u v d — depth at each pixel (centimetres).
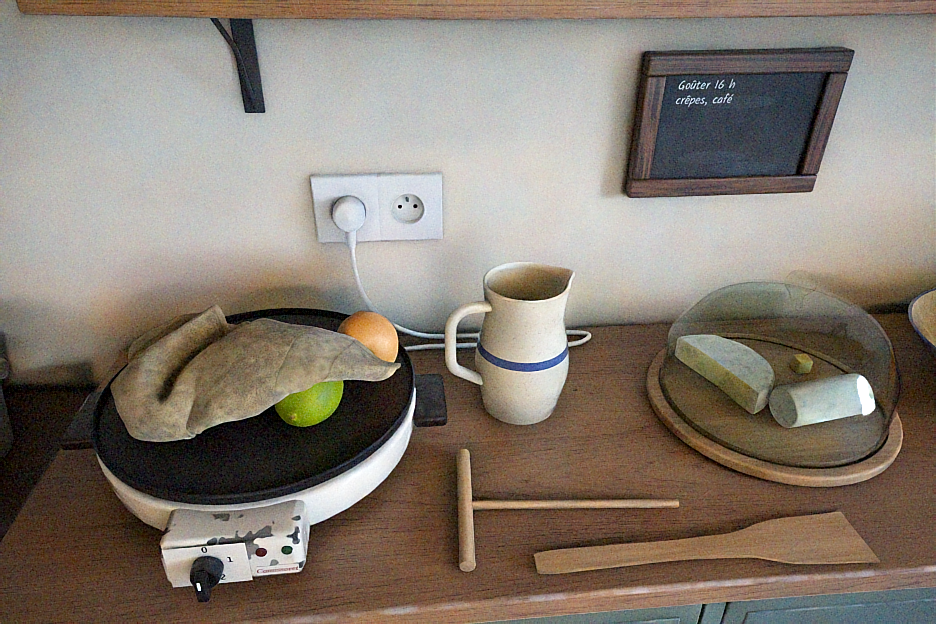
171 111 74.7
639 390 80.8
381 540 60.9
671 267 91.8
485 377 72.6
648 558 58.9
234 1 52.2
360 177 79.6
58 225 79.8
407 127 78.3
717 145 81.8
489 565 58.7
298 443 61.3
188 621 54.0
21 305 84.4
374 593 56.2
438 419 67.8
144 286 84.8
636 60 77.3
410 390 67.3
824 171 87.0
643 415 76.8
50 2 51.0
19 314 85.0
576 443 72.5
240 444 61.2
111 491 65.8
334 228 82.4
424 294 89.7
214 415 58.9
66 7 51.3
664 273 92.1
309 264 85.7
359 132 78.0
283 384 58.8
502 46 74.9
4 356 87.7
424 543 60.7
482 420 75.6
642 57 77.2
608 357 86.8
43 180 77.0
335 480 58.6
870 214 91.0
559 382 72.6
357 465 60.1
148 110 74.4
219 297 86.7
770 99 79.6
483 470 68.7
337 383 62.4
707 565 59.2
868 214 90.9
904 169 88.1
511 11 54.6
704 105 79.1
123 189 78.4
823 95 79.6
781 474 66.9
